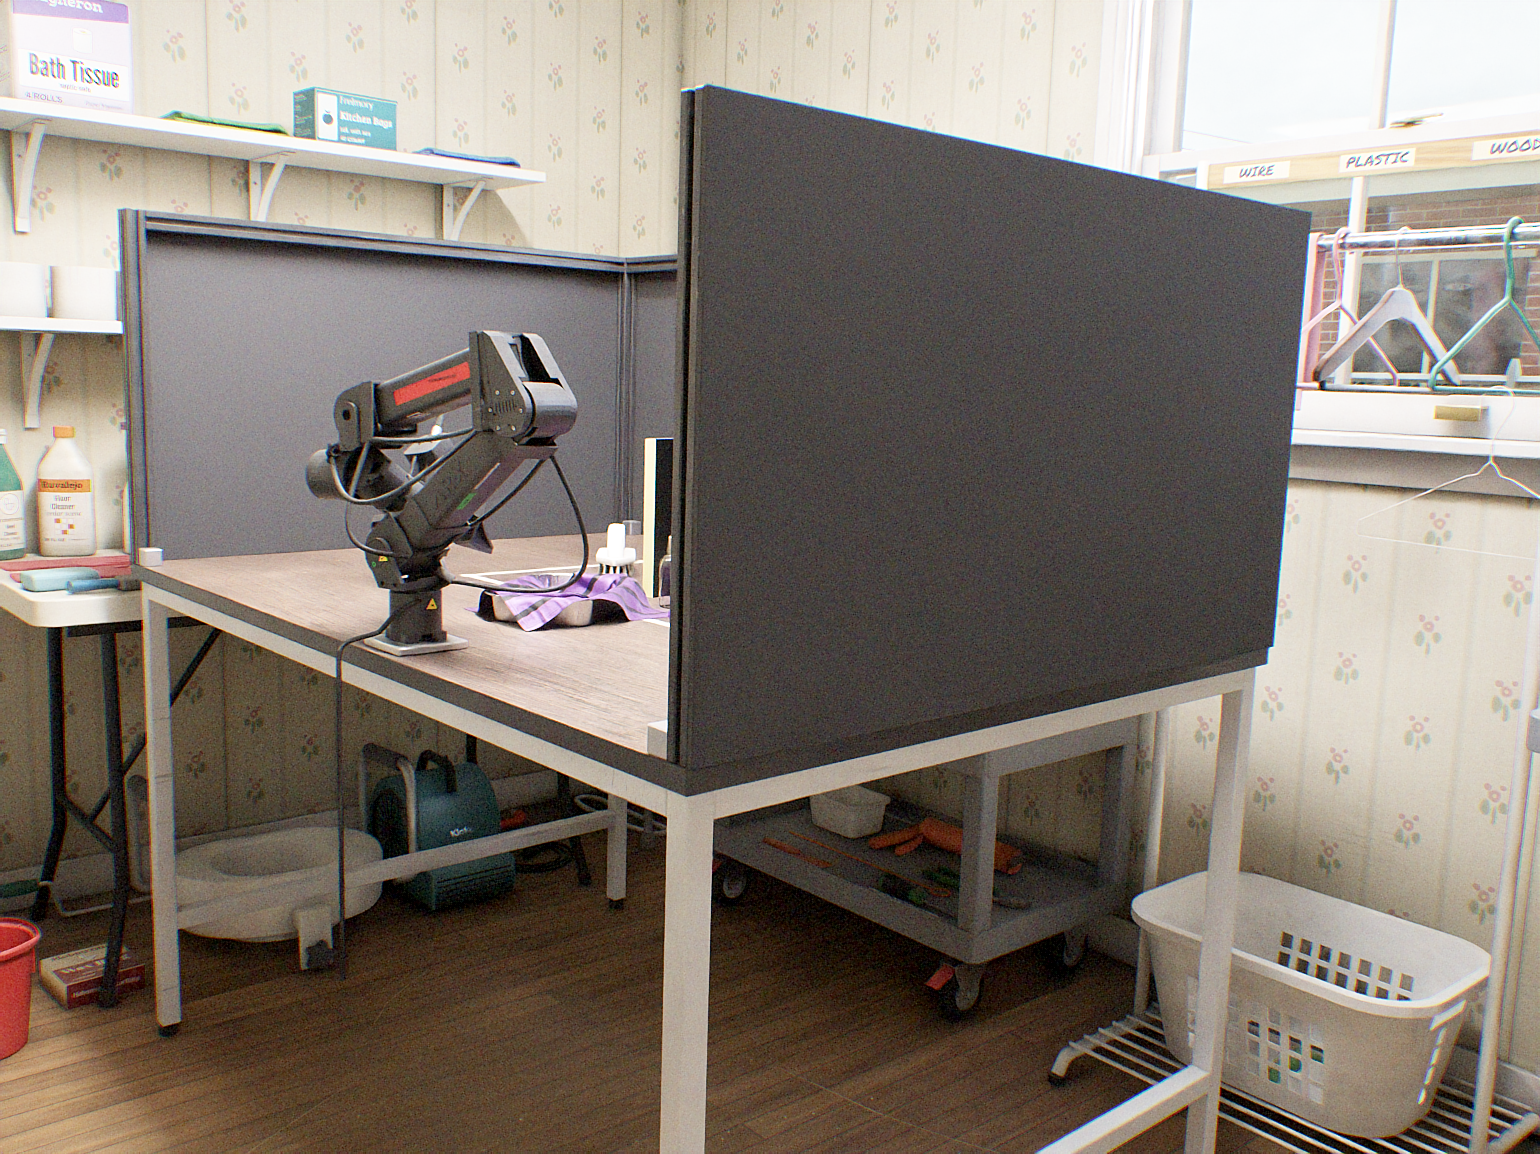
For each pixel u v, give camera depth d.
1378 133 2.296
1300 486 2.401
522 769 3.598
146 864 2.987
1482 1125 1.967
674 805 1.195
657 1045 2.346
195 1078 2.191
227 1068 2.225
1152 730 2.668
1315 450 2.361
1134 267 1.487
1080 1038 2.420
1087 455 1.474
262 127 2.729
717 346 1.116
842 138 1.178
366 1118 2.091
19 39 2.461
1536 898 2.153
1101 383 1.474
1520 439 2.162
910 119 3.029
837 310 1.200
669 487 2.032
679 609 1.157
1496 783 2.187
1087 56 2.669
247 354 2.301
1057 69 2.725
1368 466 2.293
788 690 1.221
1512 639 2.153
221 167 2.908
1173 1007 2.202
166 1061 2.241
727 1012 2.476
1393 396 2.309
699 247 1.099
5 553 2.634
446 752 3.444
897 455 1.276
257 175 2.945
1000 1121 2.140
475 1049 2.313
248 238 2.249
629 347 2.788
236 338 2.285
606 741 1.248
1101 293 1.453
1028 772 2.909
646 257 2.696
